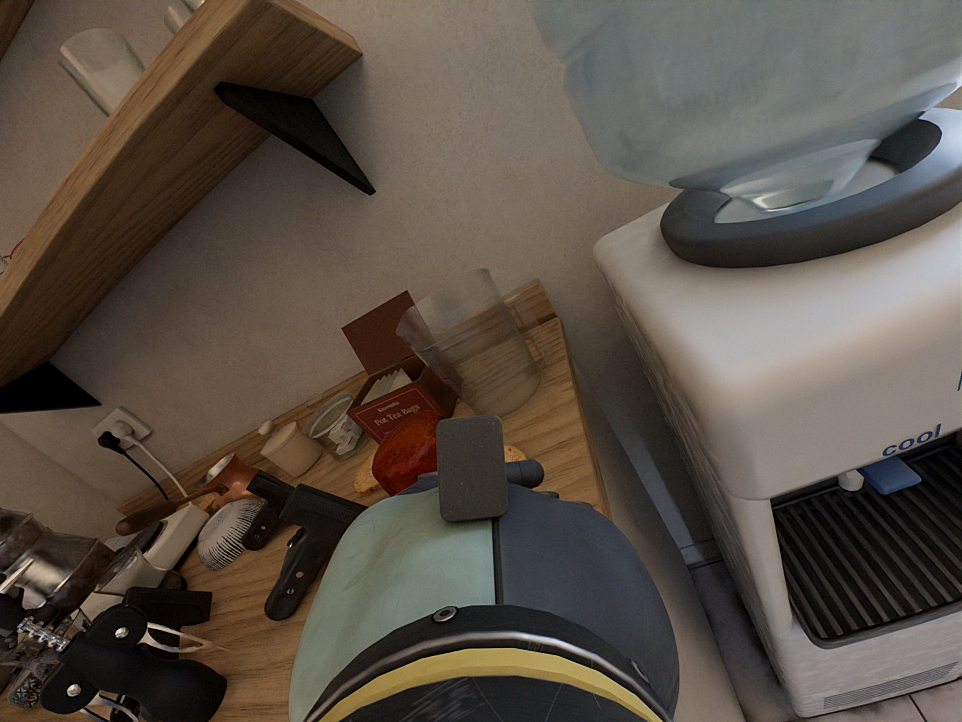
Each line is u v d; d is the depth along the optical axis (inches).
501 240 18.92
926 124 7.88
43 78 14.28
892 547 12.68
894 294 5.83
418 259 19.47
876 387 5.93
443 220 18.35
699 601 29.79
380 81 15.08
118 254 16.44
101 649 8.54
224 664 11.58
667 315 8.95
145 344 22.48
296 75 12.73
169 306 20.95
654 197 17.71
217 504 23.26
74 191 10.49
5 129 15.30
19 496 26.40
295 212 18.06
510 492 3.35
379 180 17.29
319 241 18.90
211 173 15.60
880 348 5.63
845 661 14.98
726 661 28.26
